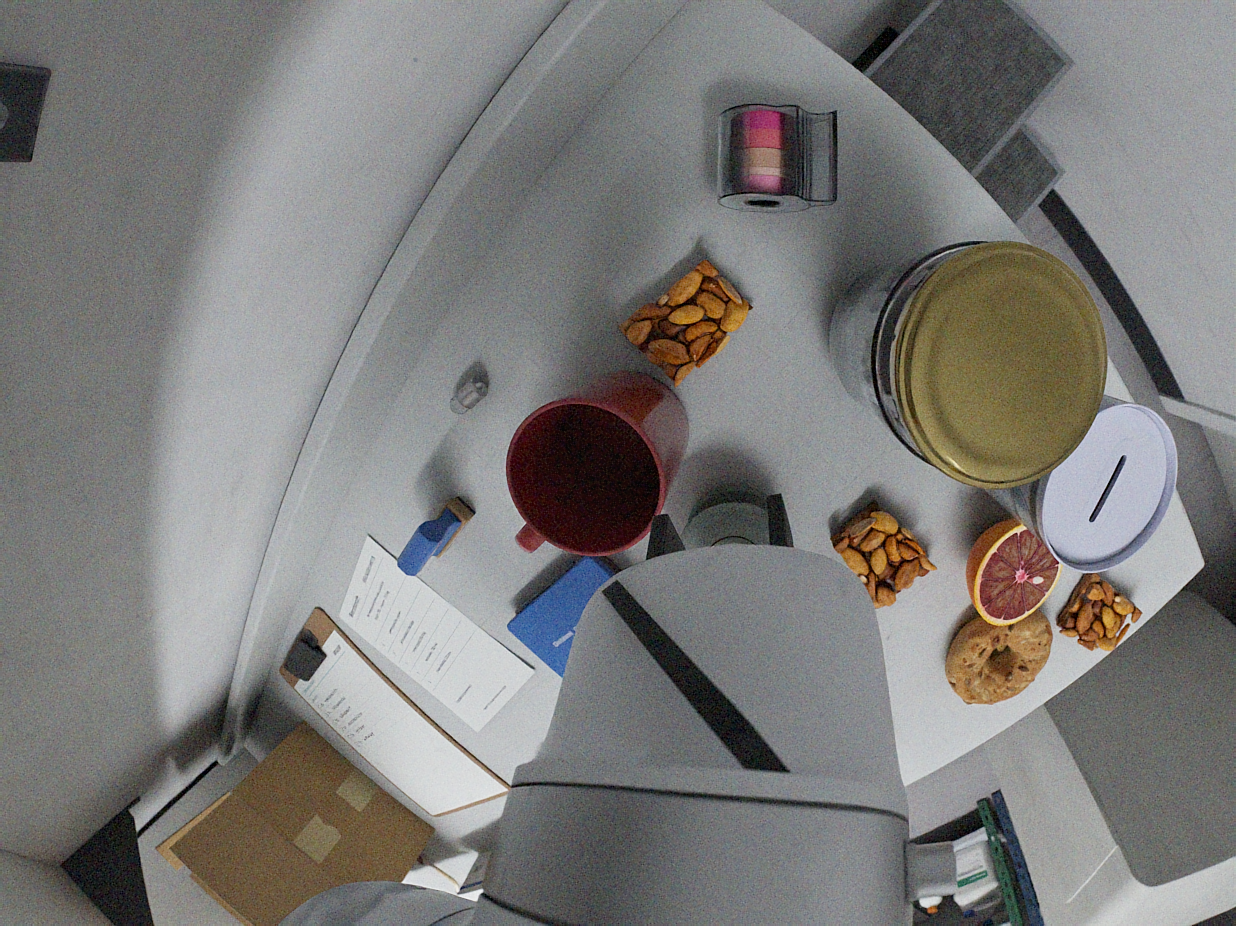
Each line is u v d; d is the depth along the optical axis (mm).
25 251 80
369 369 293
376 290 260
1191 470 811
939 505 273
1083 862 494
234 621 434
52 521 147
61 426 131
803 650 78
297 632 519
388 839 545
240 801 451
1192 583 873
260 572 387
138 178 104
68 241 93
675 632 87
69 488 150
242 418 251
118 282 122
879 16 607
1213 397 597
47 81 54
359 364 279
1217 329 488
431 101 193
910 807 1412
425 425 362
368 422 348
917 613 298
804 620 82
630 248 281
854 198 236
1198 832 339
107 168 91
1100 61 364
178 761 533
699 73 235
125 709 304
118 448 170
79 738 245
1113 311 802
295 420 307
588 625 106
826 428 281
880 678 78
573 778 61
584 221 283
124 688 286
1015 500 188
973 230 219
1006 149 622
